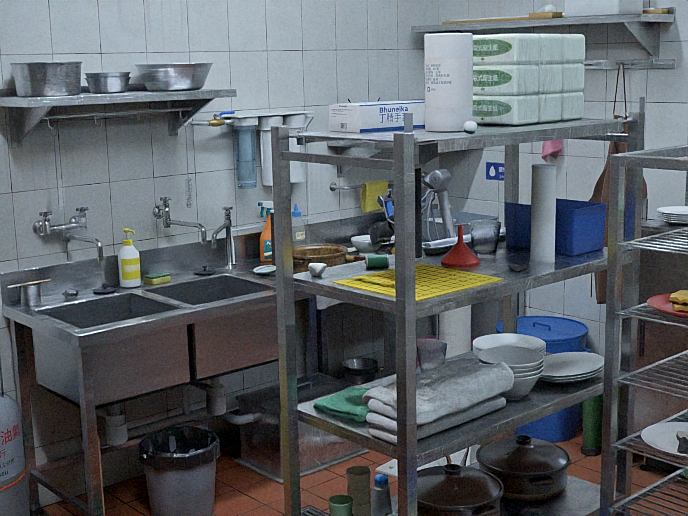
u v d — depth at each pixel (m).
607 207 4.340
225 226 4.192
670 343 3.954
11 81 3.649
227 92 3.880
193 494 3.751
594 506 2.731
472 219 4.955
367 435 2.318
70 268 3.891
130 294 3.899
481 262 2.565
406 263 2.092
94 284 3.969
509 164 2.946
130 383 3.504
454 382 2.324
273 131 2.362
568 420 4.496
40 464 3.894
